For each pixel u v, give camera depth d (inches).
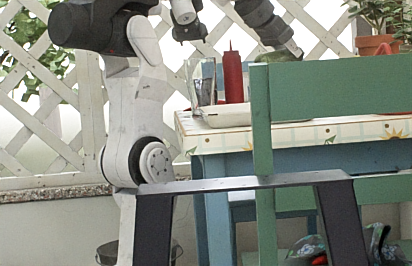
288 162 68.94
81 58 116.63
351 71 52.73
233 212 98.09
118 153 83.05
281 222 119.03
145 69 82.24
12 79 116.83
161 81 84.07
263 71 52.85
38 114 117.51
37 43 116.67
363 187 54.33
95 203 116.81
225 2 80.31
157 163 82.43
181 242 118.20
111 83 84.97
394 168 69.65
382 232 64.14
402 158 69.63
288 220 119.08
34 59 116.54
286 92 52.82
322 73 52.67
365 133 66.92
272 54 82.84
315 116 53.22
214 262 68.59
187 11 95.25
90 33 78.07
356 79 52.85
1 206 115.87
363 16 119.48
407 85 53.08
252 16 80.31
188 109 93.64
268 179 43.58
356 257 42.12
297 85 52.76
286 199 54.26
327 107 53.13
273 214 55.12
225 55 87.40
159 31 117.78
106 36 79.62
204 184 43.48
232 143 66.21
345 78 52.81
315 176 43.43
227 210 68.30
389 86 53.04
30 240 116.58
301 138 66.59
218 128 69.31
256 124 53.64
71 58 252.75
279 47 84.58
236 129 67.04
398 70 52.86
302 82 52.73
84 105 117.22
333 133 66.74
